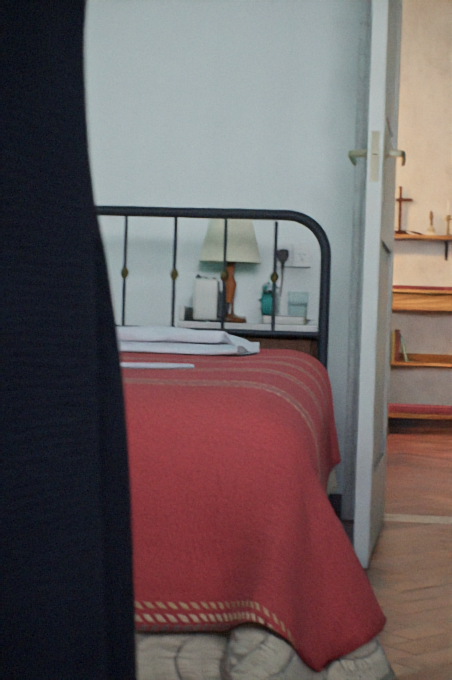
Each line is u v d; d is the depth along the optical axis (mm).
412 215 7623
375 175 3088
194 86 3972
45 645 381
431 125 7604
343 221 3934
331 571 1409
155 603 1401
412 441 6717
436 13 7592
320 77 3934
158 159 3986
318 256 3943
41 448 379
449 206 7517
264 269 3959
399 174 7626
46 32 385
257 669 1315
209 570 1408
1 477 359
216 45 3963
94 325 420
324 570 1405
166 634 1426
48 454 383
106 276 474
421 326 7627
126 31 3990
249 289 3964
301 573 1371
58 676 386
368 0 3906
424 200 7615
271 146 3952
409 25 7608
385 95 3102
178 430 1421
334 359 3942
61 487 389
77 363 400
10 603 367
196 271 3979
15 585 369
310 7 3934
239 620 1328
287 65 3943
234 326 3425
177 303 3986
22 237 367
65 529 391
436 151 7604
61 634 388
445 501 4419
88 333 411
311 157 3940
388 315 3810
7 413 361
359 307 3925
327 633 1401
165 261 3988
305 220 3356
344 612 1411
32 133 373
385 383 3813
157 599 1401
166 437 1418
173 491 1405
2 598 363
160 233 3988
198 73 3970
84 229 410
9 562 366
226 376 1756
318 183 3939
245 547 1384
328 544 1413
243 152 3960
